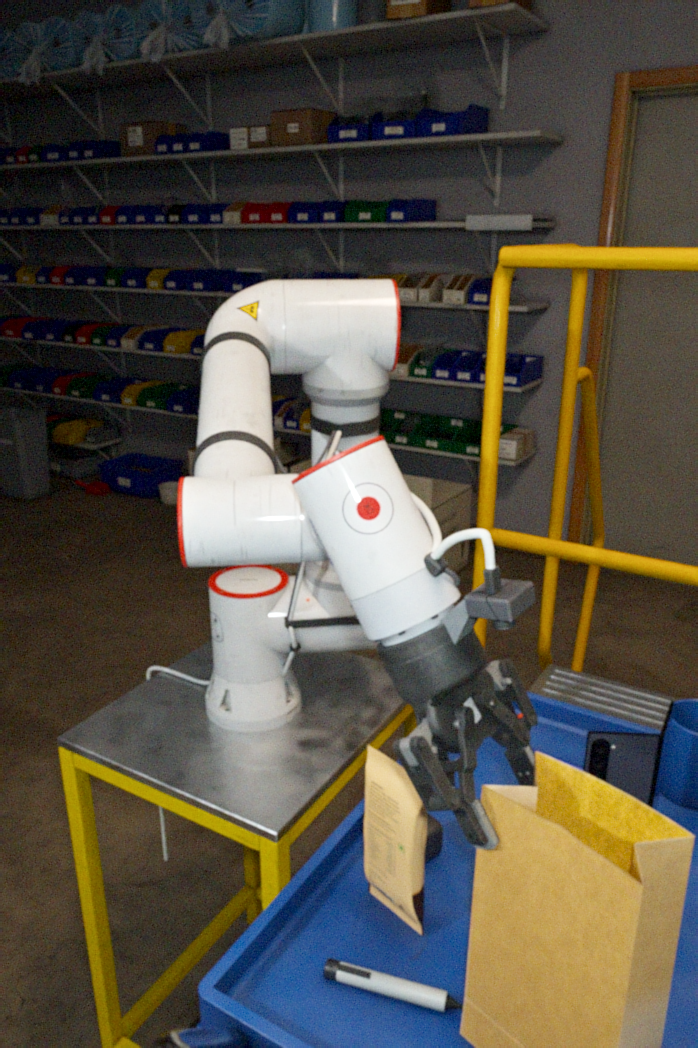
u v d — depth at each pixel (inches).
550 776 24.76
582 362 140.76
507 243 141.49
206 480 27.19
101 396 190.38
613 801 23.37
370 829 29.80
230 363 33.91
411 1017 26.90
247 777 42.47
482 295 134.25
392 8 123.29
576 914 21.70
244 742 45.39
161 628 127.98
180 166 173.32
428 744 22.59
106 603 136.62
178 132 165.50
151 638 124.83
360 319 38.32
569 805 24.59
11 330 200.68
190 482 27.04
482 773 39.03
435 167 144.22
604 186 129.98
